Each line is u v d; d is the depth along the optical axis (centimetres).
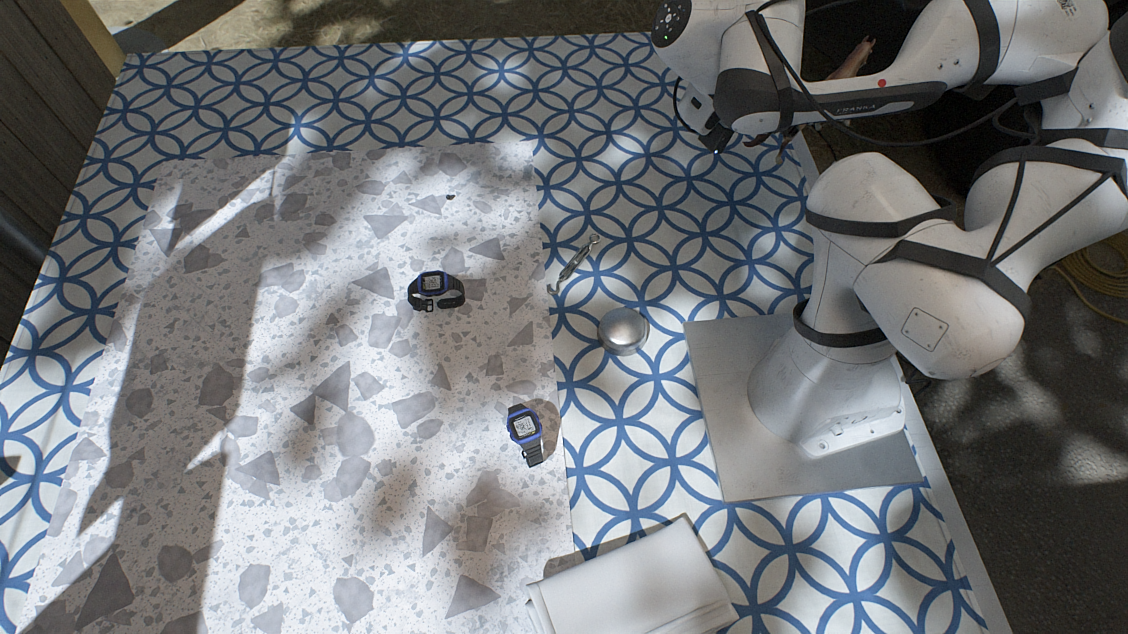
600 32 263.7
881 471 86.1
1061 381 186.1
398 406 89.7
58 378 90.5
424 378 92.1
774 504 84.5
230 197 108.7
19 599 75.6
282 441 86.5
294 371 92.0
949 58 69.6
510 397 91.0
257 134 117.2
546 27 266.1
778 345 87.9
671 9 76.8
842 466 86.3
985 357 55.0
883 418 88.9
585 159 116.6
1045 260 59.2
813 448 86.4
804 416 82.7
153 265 100.8
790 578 79.7
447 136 118.5
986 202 62.2
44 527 79.9
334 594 76.7
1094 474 171.3
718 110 76.2
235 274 100.5
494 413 89.6
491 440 87.5
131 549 78.6
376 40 257.9
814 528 83.0
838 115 74.5
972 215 64.4
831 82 72.2
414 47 131.8
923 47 70.1
